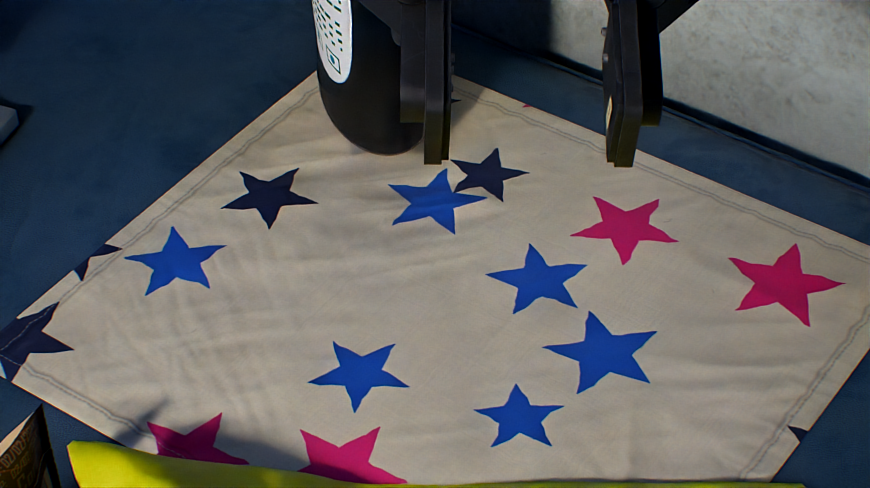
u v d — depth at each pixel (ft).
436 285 2.975
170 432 2.761
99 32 3.500
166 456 2.581
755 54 3.284
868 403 2.772
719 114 3.413
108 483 2.475
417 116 1.783
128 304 2.960
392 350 2.873
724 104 3.392
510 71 3.380
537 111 3.291
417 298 2.955
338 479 2.688
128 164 3.216
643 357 2.849
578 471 2.688
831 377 2.809
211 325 2.922
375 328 2.909
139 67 3.417
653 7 1.811
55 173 3.204
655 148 3.213
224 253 3.042
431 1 1.780
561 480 2.676
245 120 3.295
